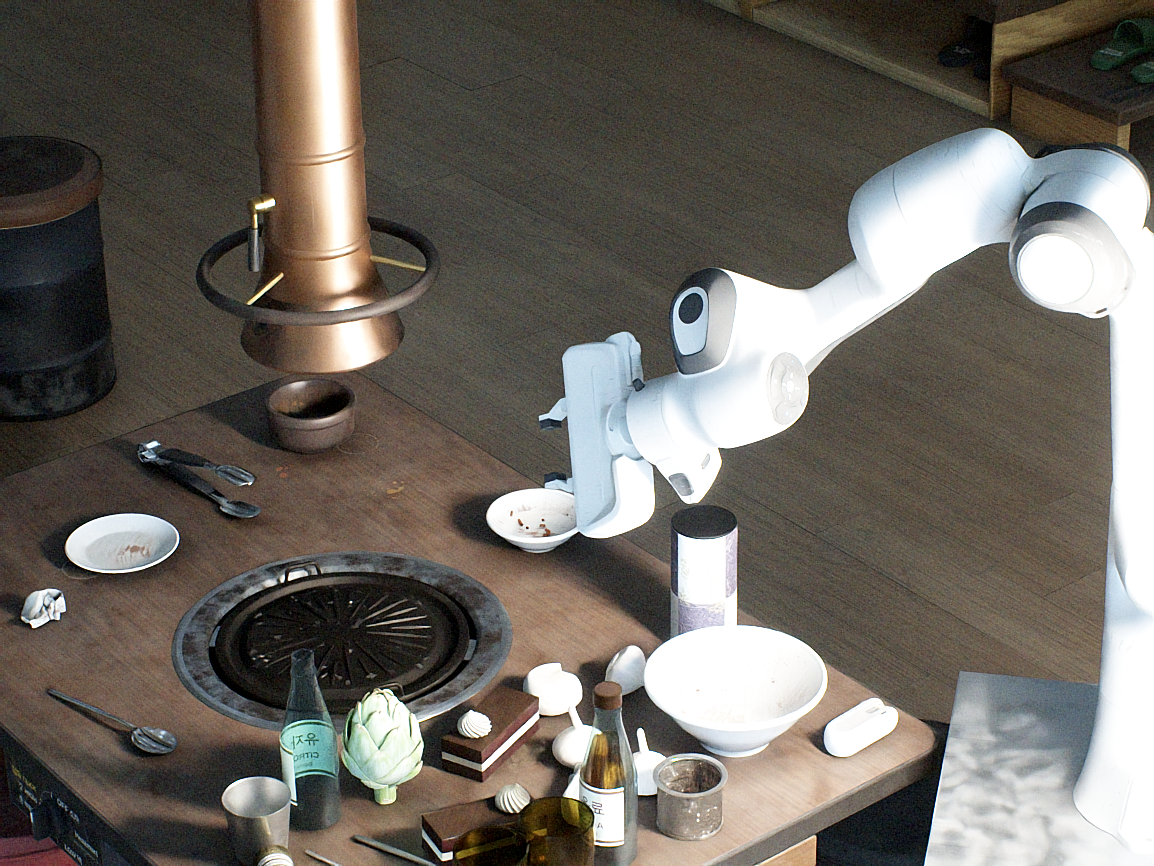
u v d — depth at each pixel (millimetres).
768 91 6775
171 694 3304
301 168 3059
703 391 2899
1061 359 5563
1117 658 2911
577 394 3042
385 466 3761
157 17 7280
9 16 7312
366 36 7131
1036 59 6522
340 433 3774
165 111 6732
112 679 3333
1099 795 2984
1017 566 4901
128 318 5785
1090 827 2990
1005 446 5266
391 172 6396
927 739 3201
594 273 5929
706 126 6595
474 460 3771
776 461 5232
